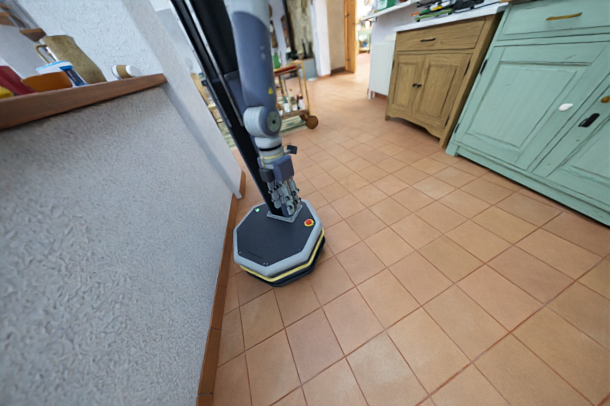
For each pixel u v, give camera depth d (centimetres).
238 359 73.2
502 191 105.8
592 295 64.6
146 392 46.5
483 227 92.3
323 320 77.0
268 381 66.3
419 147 158.2
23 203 35.3
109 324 43.2
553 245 79.2
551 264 74.2
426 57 139.1
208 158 125.8
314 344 71.6
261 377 67.6
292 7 624.3
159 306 57.3
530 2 79.2
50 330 33.9
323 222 118.0
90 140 51.4
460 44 113.5
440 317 69.4
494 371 56.6
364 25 739.2
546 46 78.6
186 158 98.3
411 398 56.2
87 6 73.1
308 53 596.2
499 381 55.0
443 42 123.3
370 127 210.7
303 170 171.8
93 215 46.7
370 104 271.0
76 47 66.9
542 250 78.7
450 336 64.8
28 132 39.0
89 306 40.6
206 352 69.7
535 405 50.5
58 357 33.9
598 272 69.0
